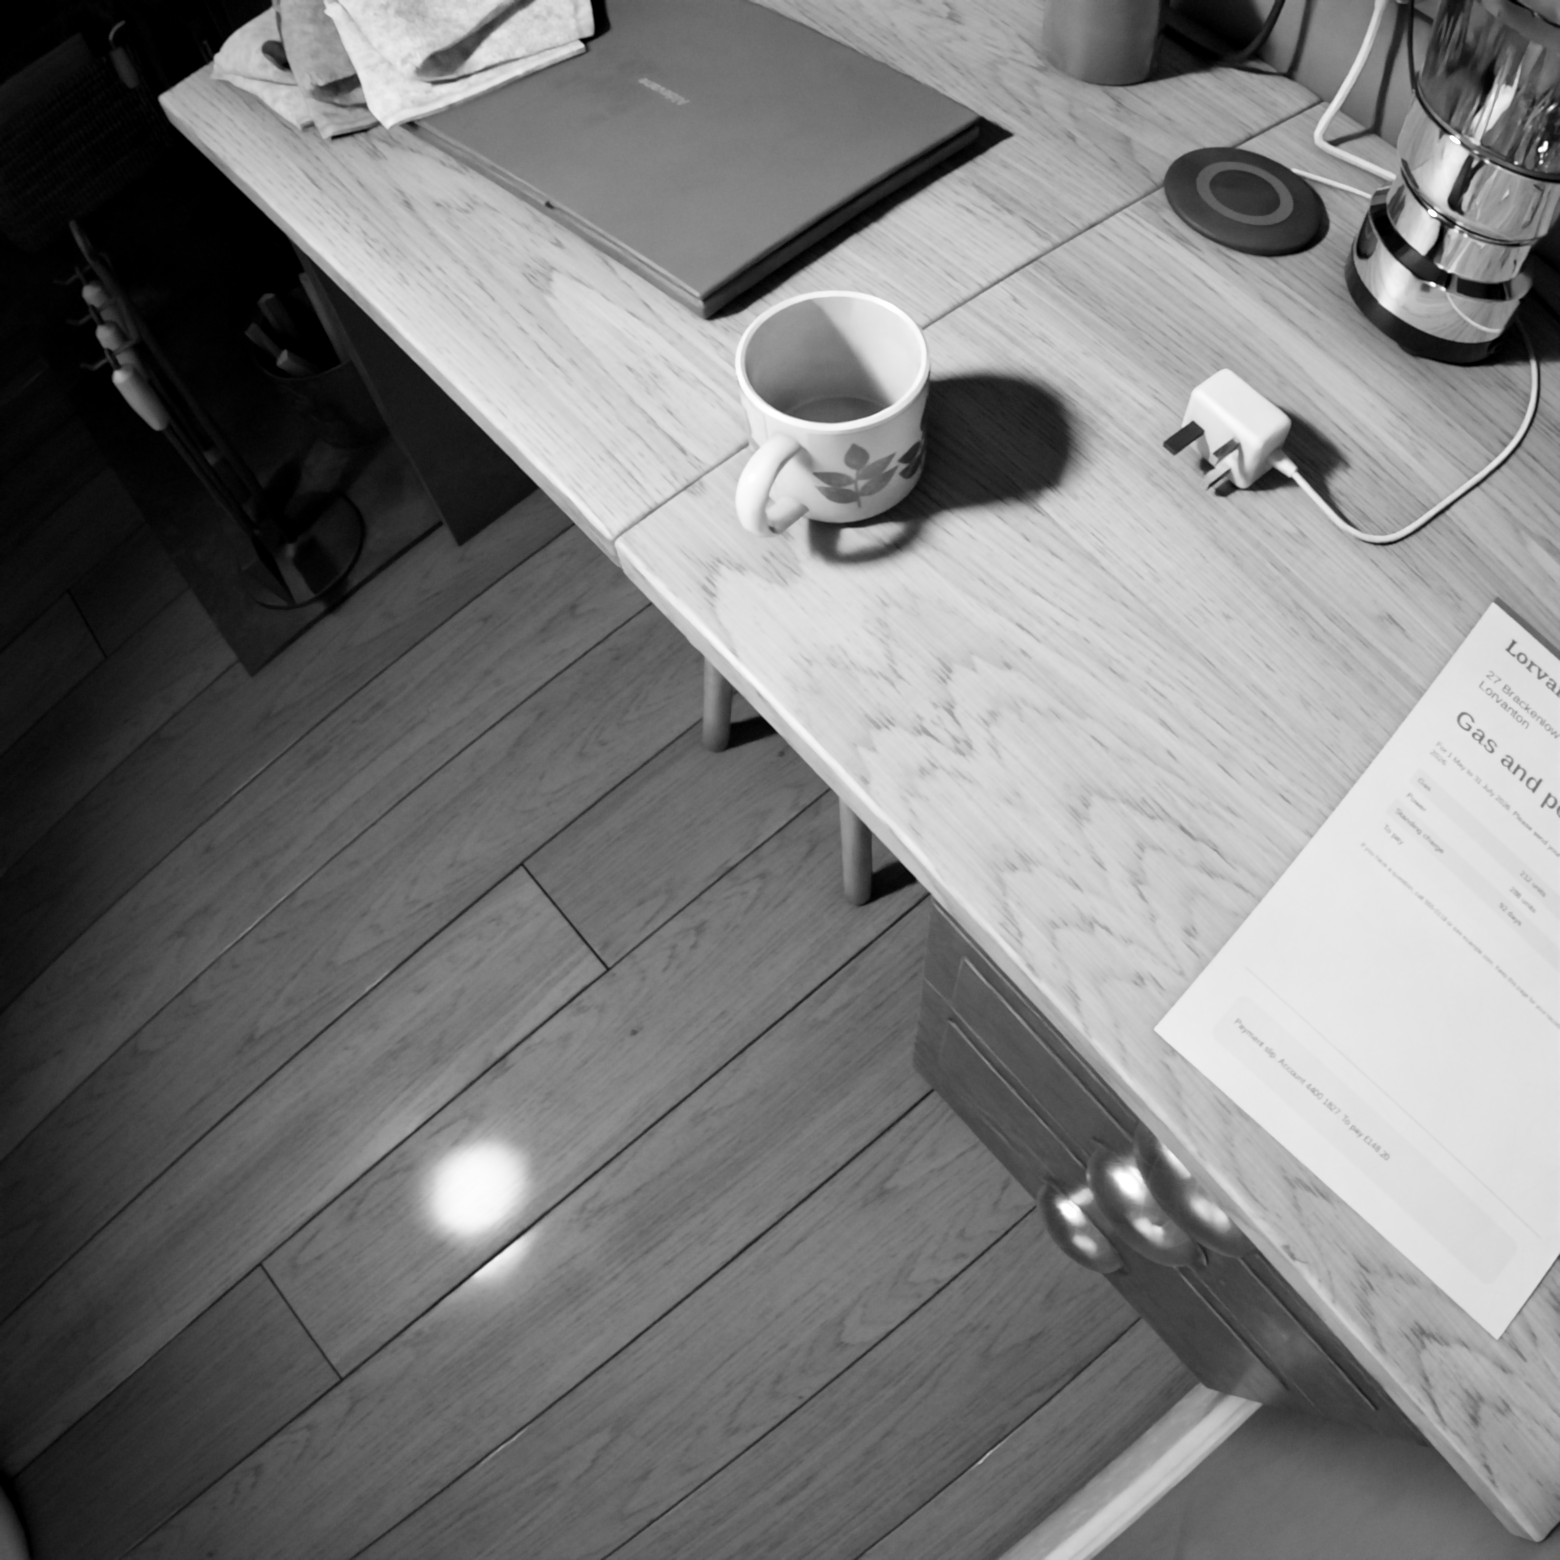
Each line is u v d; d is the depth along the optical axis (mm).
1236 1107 527
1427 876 548
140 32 1332
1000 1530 1148
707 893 1343
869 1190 1250
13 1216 1275
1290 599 592
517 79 701
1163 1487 1001
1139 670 584
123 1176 1284
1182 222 667
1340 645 584
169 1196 1277
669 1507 1170
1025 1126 916
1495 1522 519
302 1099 1301
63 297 1672
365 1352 1223
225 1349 1228
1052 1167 942
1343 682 579
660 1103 1284
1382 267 599
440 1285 1240
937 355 642
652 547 615
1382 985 537
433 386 1235
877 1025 1297
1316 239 662
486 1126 1285
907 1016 1298
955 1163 1253
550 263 677
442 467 1347
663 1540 1160
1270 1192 516
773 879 1343
